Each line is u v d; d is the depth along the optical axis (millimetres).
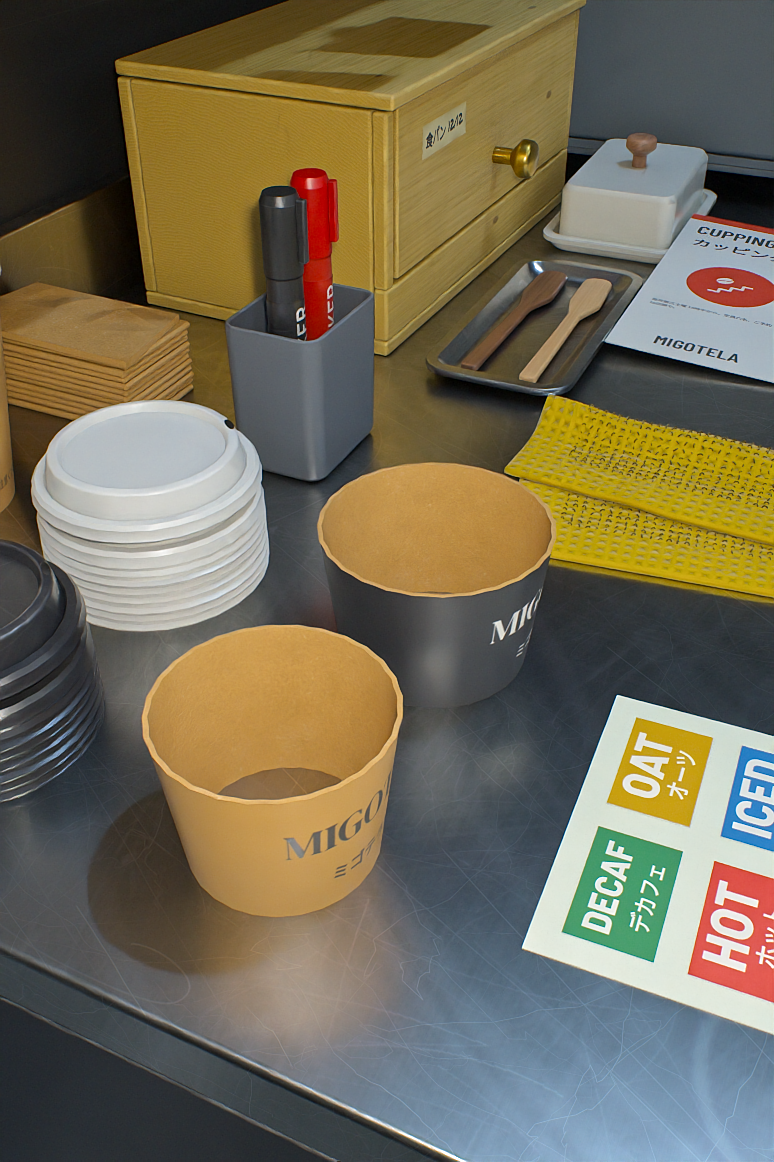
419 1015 326
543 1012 327
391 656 413
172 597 458
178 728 367
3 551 409
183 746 371
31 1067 385
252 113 616
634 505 527
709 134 851
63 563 460
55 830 381
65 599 401
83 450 468
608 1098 306
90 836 378
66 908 356
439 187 662
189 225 675
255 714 390
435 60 635
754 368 642
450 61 633
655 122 862
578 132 889
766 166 848
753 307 699
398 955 342
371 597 397
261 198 490
